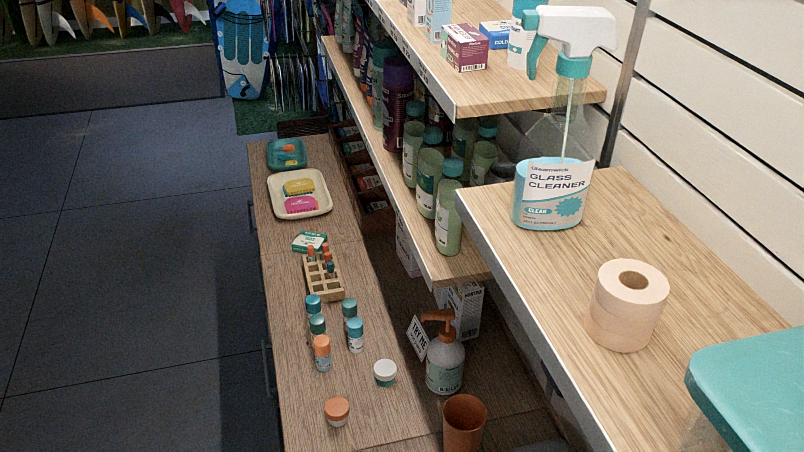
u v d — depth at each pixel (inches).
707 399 15.92
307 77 141.37
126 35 203.56
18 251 114.16
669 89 28.19
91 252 114.08
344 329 53.31
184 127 153.75
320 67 119.46
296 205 67.02
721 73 24.97
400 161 49.62
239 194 129.89
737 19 23.76
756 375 16.48
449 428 40.69
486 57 34.44
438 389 47.44
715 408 15.67
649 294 20.94
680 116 27.74
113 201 127.46
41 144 146.34
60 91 169.71
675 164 28.57
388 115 48.86
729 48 24.36
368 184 67.76
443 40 35.72
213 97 167.51
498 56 36.52
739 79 24.10
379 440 44.68
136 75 178.85
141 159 141.12
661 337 22.78
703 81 26.02
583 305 24.11
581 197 26.91
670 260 26.36
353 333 49.76
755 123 23.66
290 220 66.25
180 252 114.28
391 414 46.49
